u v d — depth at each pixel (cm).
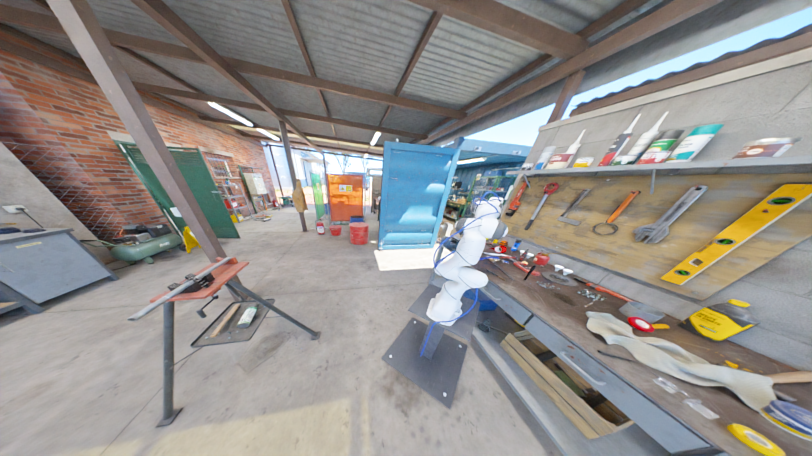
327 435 84.2
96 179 216.6
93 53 76.0
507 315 146.0
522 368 104.6
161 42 149.4
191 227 123.0
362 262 263.6
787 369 58.5
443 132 269.9
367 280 216.7
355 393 101.3
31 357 111.5
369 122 314.4
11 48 162.2
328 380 107.1
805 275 57.5
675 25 85.9
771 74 61.2
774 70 60.7
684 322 74.0
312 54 152.6
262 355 120.0
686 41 83.3
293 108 284.8
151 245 227.8
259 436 82.7
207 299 170.3
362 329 145.1
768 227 61.6
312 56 156.6
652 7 89.9
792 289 59.3
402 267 254.4
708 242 70.9
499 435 87.1
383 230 291.4
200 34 143.5
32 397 92.4
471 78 164.1
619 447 74.5
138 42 147.3
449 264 81.3
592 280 109.2
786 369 58.5
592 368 62.9
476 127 224.1
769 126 61.8
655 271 85.1
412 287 206.9
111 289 177.5
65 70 192.7
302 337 135.0
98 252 216.3
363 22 117.9
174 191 109.4
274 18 120.9
